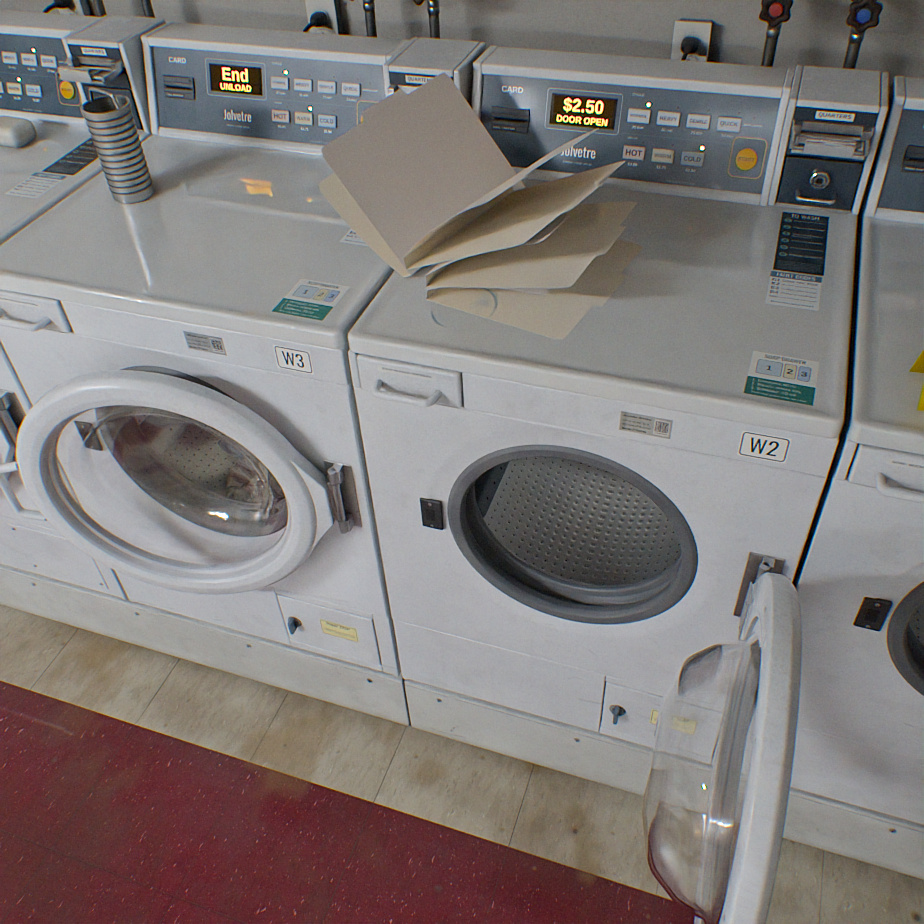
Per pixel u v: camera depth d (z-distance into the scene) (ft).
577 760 6.219
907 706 4.630
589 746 6.039
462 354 4.058
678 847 5.984
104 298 4.593
